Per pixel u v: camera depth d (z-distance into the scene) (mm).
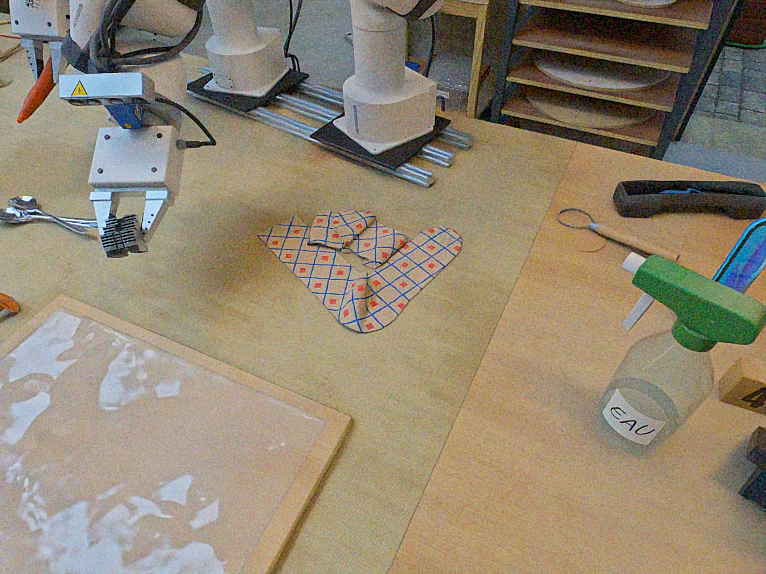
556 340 586
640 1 1612
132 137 571
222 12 874
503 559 430
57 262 691
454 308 621
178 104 559
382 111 780
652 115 1929
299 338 594
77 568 420
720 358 564
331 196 781
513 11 1721
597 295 632
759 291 631
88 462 483
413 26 2497
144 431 503
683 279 378
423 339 589
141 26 559
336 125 868
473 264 673
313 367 566
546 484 472
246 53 911
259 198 781
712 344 383
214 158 860
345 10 3510
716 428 507
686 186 718
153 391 535
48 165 856
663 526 445
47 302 641
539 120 1949
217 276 667
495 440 503
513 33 1781
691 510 454
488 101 2313
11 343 583
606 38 1778
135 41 586
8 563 423
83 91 511
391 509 459
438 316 613
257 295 642
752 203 703
